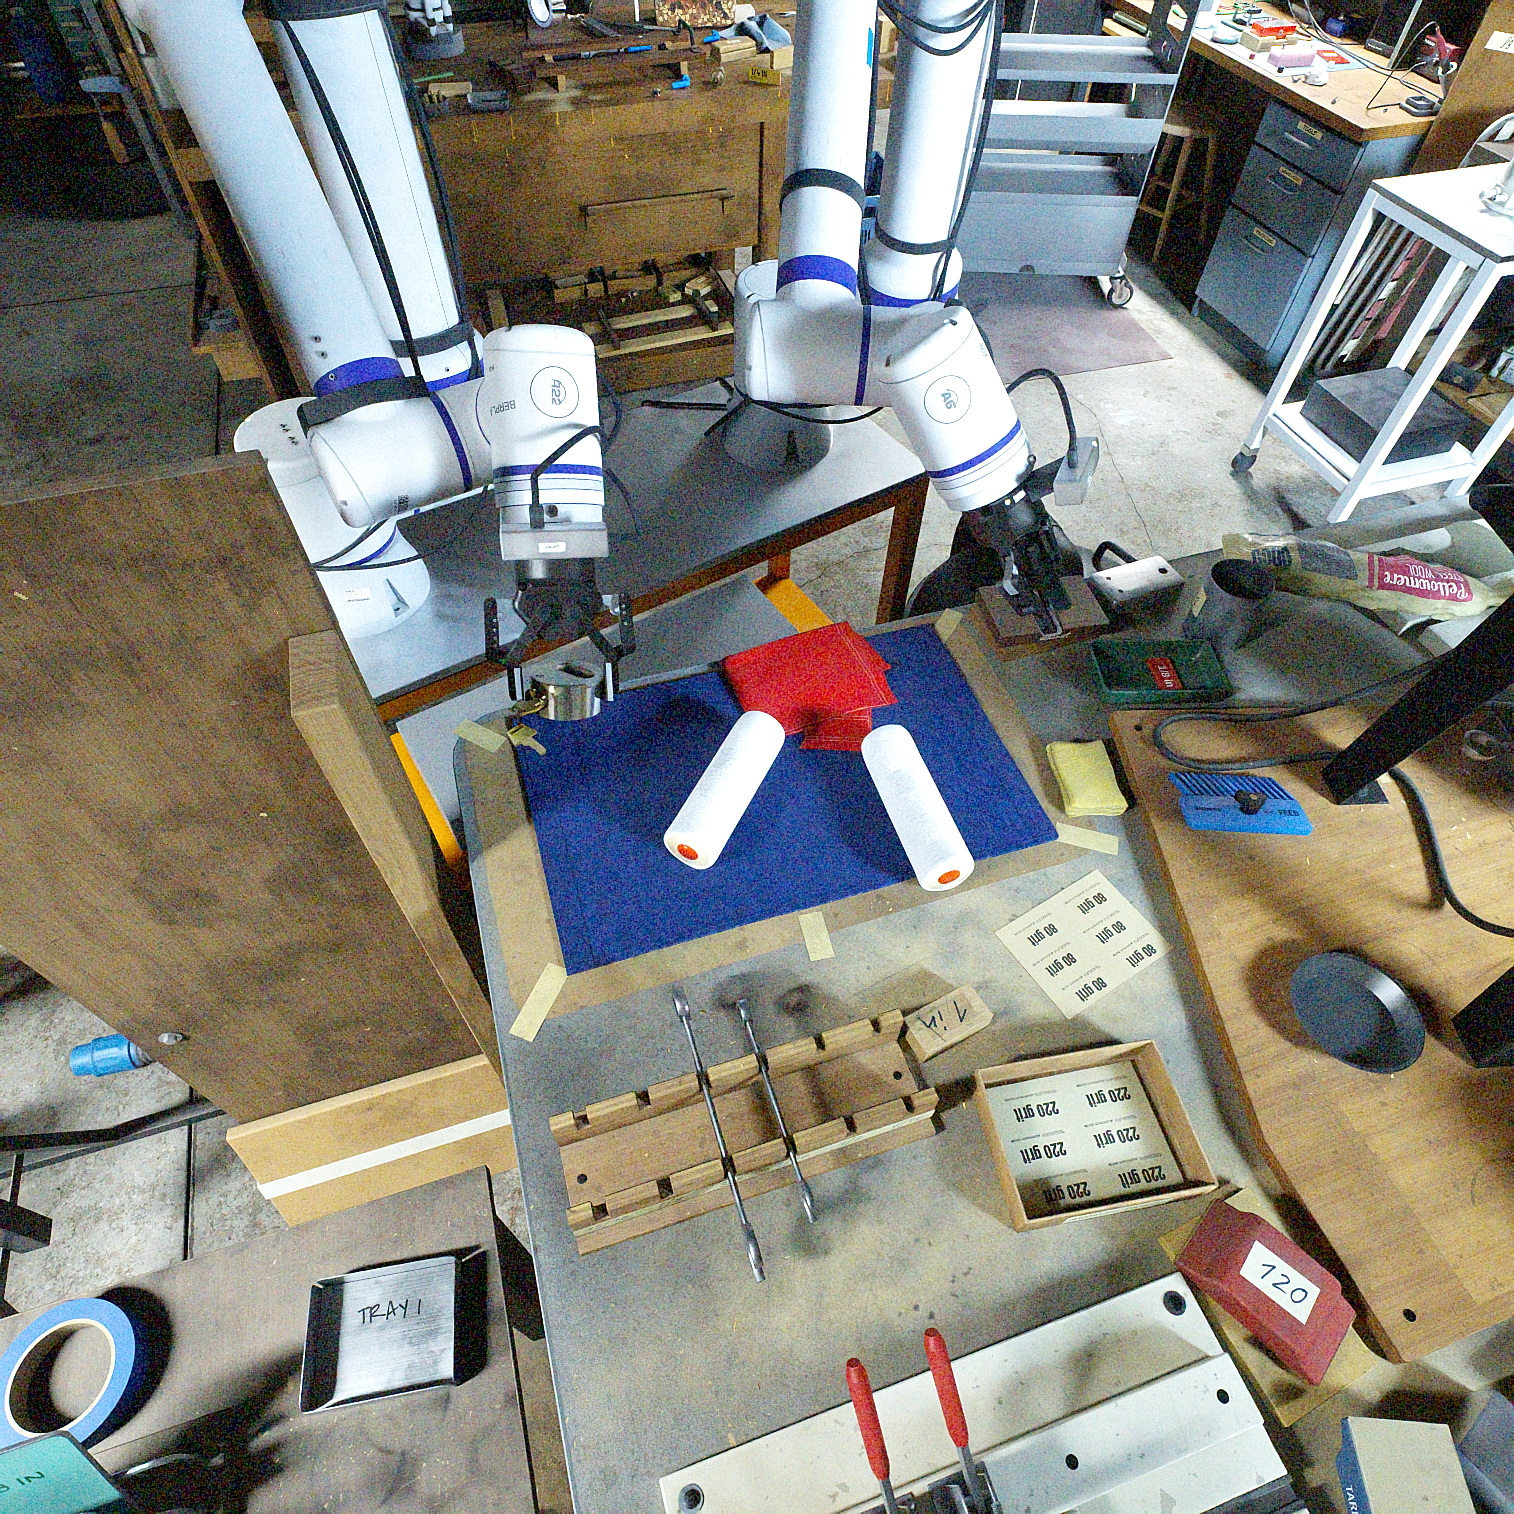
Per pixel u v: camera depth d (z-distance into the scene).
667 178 2.624
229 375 2.599
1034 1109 0.824
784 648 1.152
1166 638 1.193
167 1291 0.835
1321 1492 0.670
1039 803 1.028
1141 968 0.914
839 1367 0.711
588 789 1.030
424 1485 0.754
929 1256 0.758
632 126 2.424
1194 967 0.913
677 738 1.076
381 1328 0.819
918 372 0.861
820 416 1.629
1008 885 0.970
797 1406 0.696
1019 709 1.116
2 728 0.758
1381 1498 0.638
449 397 0.916
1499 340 2.949
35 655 0.718
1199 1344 0.706
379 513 0.914
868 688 1.119
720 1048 0.860
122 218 3.902
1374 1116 0.812
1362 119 2.721
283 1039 1.269
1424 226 2.206
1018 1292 0.744
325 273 0.877
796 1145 0.759
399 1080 1.457
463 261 2.624
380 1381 0.796
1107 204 3.271
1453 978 0.892
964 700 1.118
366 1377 0.797
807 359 0.973
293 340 0.894
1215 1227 0.749
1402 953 0.908
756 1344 0.720
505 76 2.421
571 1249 0.758
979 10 1.112
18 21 3.428
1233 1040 0.853
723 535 1.543
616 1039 0.864
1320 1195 0.773
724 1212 0.776
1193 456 2.985
